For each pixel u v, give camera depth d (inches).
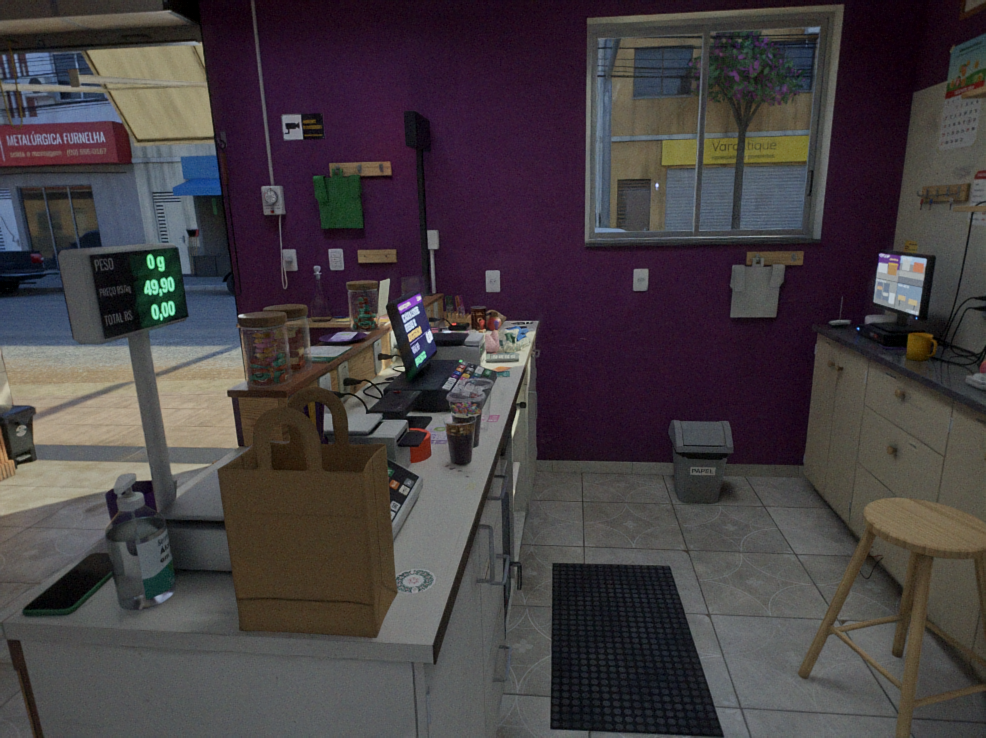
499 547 69.04
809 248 126.62
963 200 101.55
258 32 127.31
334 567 32.81
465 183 130.47
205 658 35.42
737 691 77.54
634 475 141.70
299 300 140.57
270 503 32.23
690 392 136.52
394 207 133.23
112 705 37.00
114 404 205.47
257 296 141.37
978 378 79.14
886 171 121.65
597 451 142.13
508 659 66.65
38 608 35.90
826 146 123.14
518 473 109.54
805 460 130.39
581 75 123.05
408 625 34.32
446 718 40.26
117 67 195.22
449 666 41.15
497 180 129.65
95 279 33.53
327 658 34.54
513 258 133.29
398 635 33.52
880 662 81.89
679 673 80.42
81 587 37.89
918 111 116.09
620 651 84.68
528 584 100.72
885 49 116.56
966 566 76.95
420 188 124.21
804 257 127.15
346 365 75.53
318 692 35.18
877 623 78.80
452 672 42.20
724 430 124.30
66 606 36.04
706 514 122.78
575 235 130.77
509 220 131.41
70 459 158.28
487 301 136.18
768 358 132.94
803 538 113.11
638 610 93.30
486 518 58.45
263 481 31.96
